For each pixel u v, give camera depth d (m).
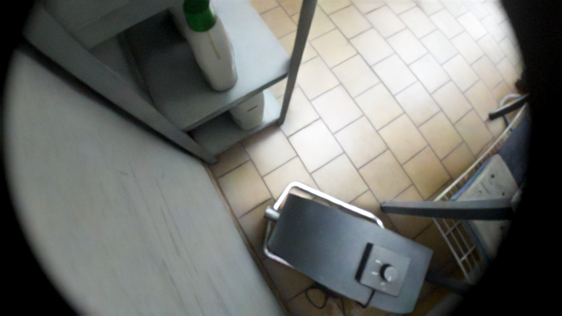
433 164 1.086
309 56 1.254
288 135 1.124
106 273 0.182
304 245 0.559
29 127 0.178
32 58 0.221
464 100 1.191
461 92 1.206
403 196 1.042
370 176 1.069
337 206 1.029
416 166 1.083
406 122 1.149
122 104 0.372
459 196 0.725
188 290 0.299
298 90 1.194
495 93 1.210
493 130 1.141
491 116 1.144
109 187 0.263
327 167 1.080
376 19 1.339
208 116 0.608
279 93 1.188
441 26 1.340
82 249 0.172
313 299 0.915
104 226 0.216
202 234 0.493
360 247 0.503
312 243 0.550
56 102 0.238
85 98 0.311
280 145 1.109
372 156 1.097
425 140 1.122
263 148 1.104
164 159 0.527
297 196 0.667
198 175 0.781
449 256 0.958
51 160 0.190
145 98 0.647
